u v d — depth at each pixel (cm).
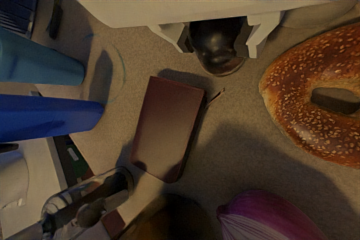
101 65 24.7
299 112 10.8
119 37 22.4
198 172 17.1
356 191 11.5
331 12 10.3
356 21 11.2
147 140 17.2
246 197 11.5
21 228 45.4
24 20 36.0
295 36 12.6
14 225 47.7
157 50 19.2
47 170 38.1
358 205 11.5
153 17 9.1
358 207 11.5
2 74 18.5
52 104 17.8
